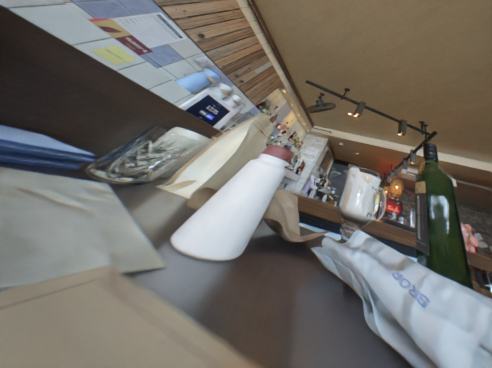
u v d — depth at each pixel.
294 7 1.431
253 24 1.556
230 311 0.076
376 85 1.987
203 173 0.278
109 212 0.125
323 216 0.995
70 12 0.548
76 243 0.084
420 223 0.261
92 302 0.055
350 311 0.105
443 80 1.640
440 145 2.826
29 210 0.097
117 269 0.077
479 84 1.559
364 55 1.656
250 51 1.586
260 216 0.144
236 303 0.082
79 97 0.255
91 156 0.205
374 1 1.210
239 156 0.315
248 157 0.346
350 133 3.533
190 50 1.127
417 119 2.354
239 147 0.309
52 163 0.178
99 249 0.085
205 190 0.226
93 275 0.065
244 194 0.140
